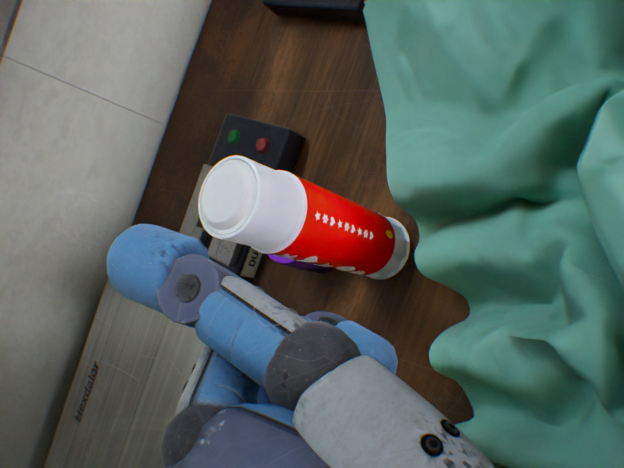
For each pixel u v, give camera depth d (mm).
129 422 315
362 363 92
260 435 87
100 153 345
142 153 368
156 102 364
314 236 190
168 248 110
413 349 240
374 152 270
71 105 321
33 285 339
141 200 374
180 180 353
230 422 89
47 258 340
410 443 80
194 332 297
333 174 282
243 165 171
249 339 98
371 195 267
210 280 105
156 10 343
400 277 250
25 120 304
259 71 328
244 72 335
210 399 98
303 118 301
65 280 354
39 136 313
